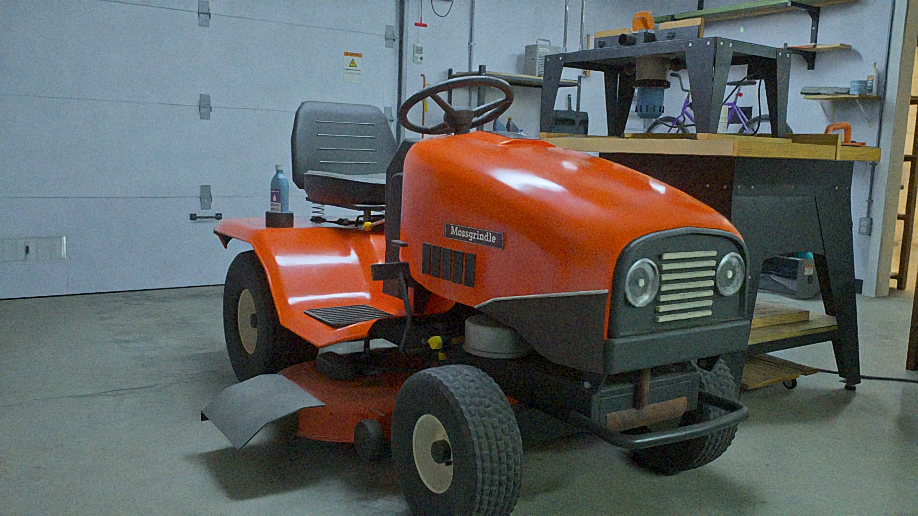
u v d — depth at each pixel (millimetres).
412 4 5246
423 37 5327
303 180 2860
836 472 2206
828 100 5258
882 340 3880
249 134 4686
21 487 1931
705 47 2310
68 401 2567
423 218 2019
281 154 4815
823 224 2841
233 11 4539
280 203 2609
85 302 4104
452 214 1897
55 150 4123
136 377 2850
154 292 4436
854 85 4957
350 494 1957
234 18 4547
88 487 1944
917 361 3320
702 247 1682
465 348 1944
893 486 2124
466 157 1916
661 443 1589
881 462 2291
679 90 6405
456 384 1679
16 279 4100
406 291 2000
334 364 2219
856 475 2189
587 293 1557
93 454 2147
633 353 1578
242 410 2056
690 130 6332
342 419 2088
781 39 5621
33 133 4055
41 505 1841
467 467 1605
